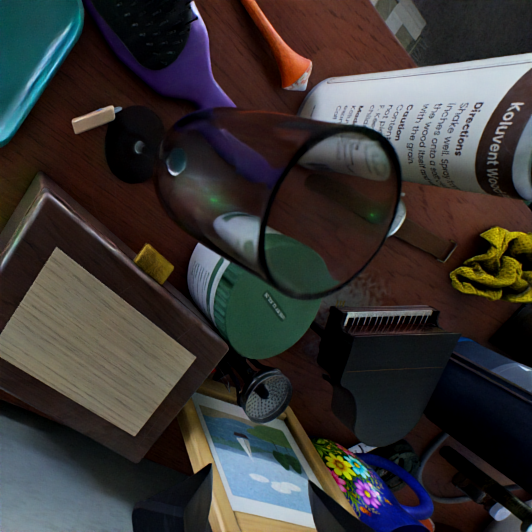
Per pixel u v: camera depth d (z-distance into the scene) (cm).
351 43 32.1
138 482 43.9
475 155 21.1
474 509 63.3
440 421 46.3
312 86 32.7
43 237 23.7
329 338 35.7
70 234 24.0
